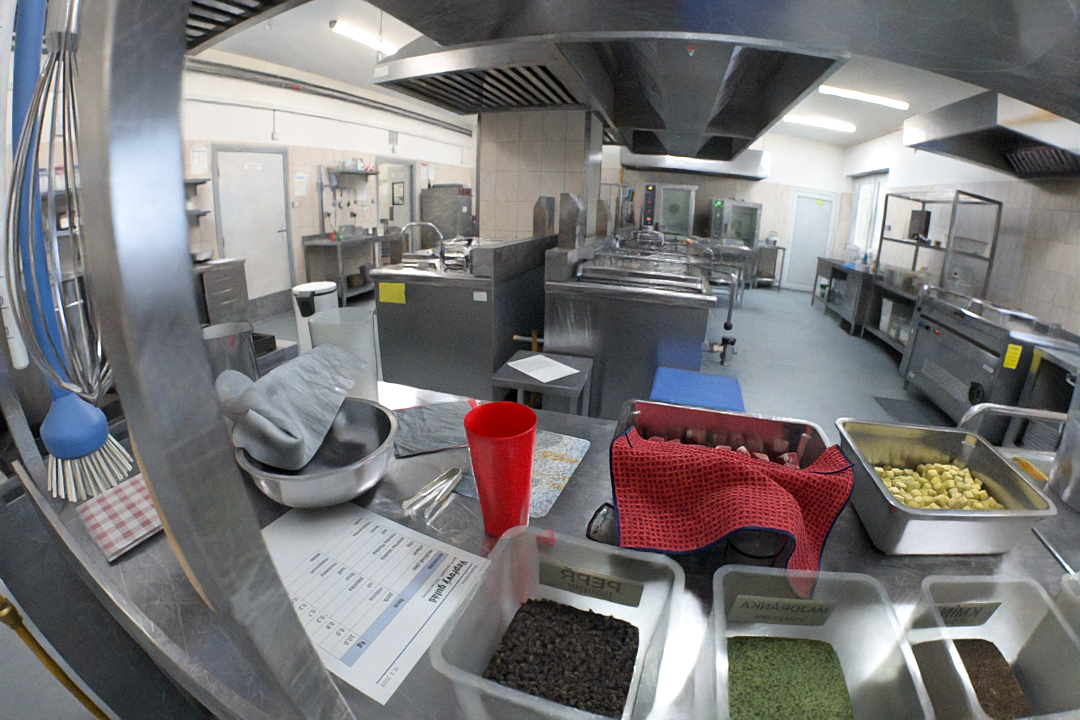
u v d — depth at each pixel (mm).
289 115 4258
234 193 3802
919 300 2994
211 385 128
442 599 416
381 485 599
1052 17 86
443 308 2317
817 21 180
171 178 100
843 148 6932
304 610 373
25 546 393
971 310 2366
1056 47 102
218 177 3548
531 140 3501
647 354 2126
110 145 77
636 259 2564
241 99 3517
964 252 2926
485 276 2196
